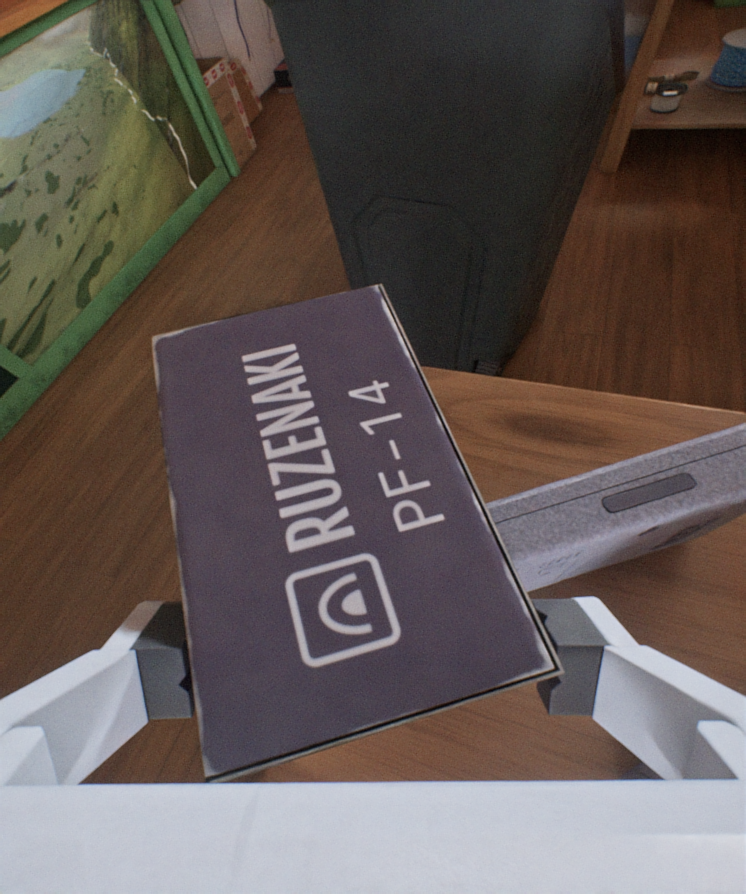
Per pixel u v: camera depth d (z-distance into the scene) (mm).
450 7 652
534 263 1013
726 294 1486
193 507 93
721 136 1973
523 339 1508
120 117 1761
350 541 88
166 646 82
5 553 1347
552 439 289
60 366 1750
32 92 1462
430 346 1332
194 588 85
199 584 86
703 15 2661
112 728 79
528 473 279
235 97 2290
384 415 101
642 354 1404
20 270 1549
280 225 2097
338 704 76
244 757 73
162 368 109
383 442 98
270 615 82
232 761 73
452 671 77
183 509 93
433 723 216
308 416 101
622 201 1828
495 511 167
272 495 93
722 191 1772
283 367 108
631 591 235
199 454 98
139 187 1910
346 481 94
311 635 81
